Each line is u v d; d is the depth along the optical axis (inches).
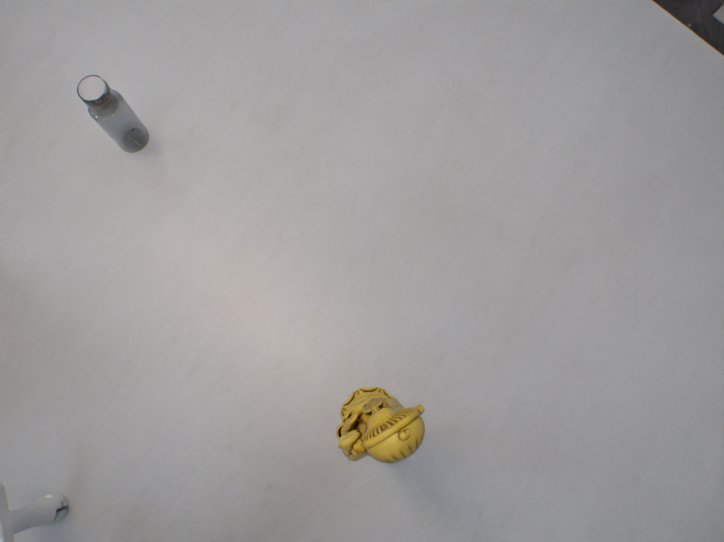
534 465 20.69
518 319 21.81
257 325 21.53
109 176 22.63
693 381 21.46
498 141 23.33
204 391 20.97
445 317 21.76
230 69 23.74
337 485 20.39
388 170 22.95
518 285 22.09
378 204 22.64
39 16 24.08
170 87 23.50
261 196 22.60
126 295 21.65
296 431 20.75
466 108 23.61
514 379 21.33
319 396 21.03
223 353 21.28
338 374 21.22
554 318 21.85
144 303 21.60
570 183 23.02
